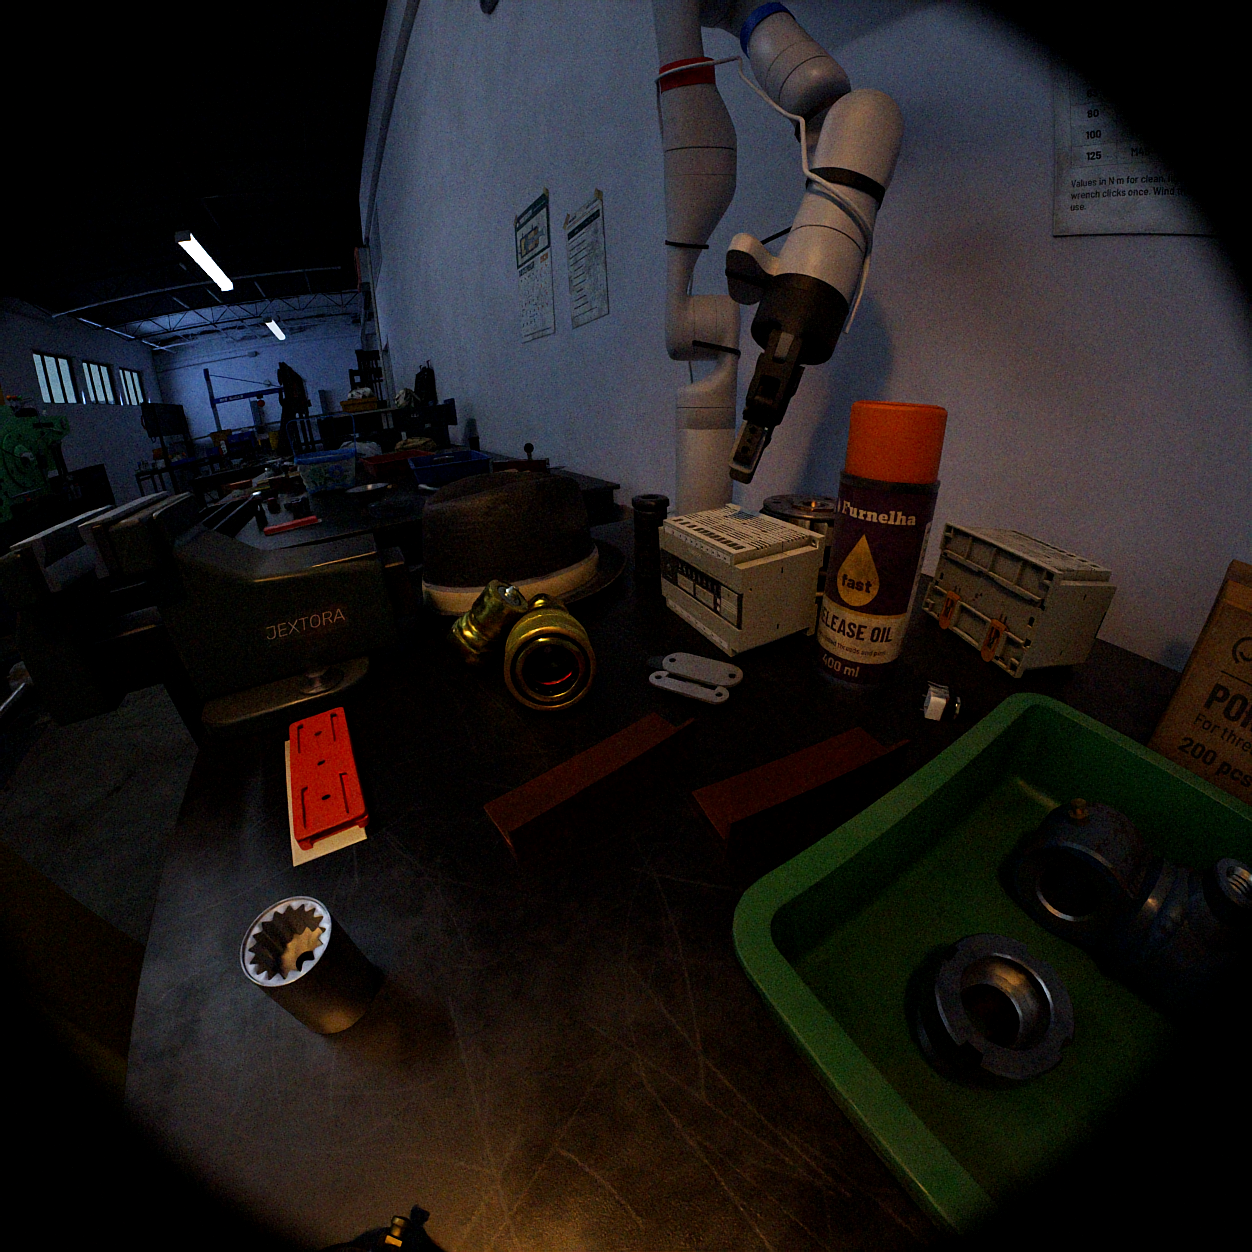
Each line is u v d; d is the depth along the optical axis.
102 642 0.256
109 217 3.472
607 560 0.587
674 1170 0.099
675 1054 0.133
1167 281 0.246
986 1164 0.081
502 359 1.738
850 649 0.310
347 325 12.321
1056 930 0.141
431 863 0.208
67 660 0.234
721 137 0.410
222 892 0.182
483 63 1.204
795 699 0.316
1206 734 0.186
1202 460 0.269
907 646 0.371
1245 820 0.116
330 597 0.327
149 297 6.405
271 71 2.386
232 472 3.517
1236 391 0.227
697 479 0.665
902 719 0.287
